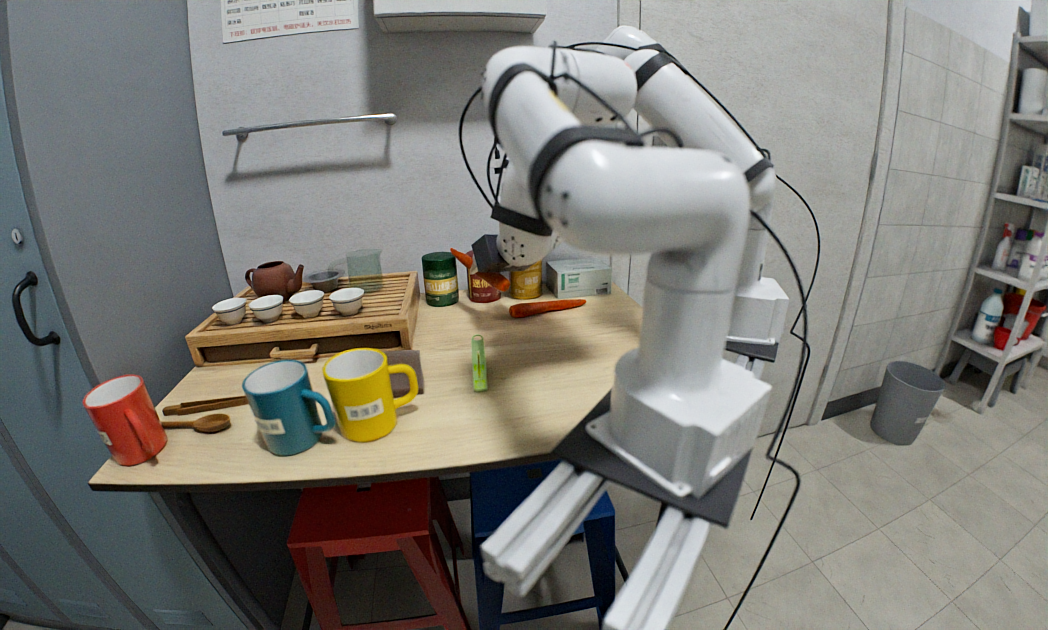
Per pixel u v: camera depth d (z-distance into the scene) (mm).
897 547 926
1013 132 1246
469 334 739
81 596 553
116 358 468
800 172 1070
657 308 336
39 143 328
